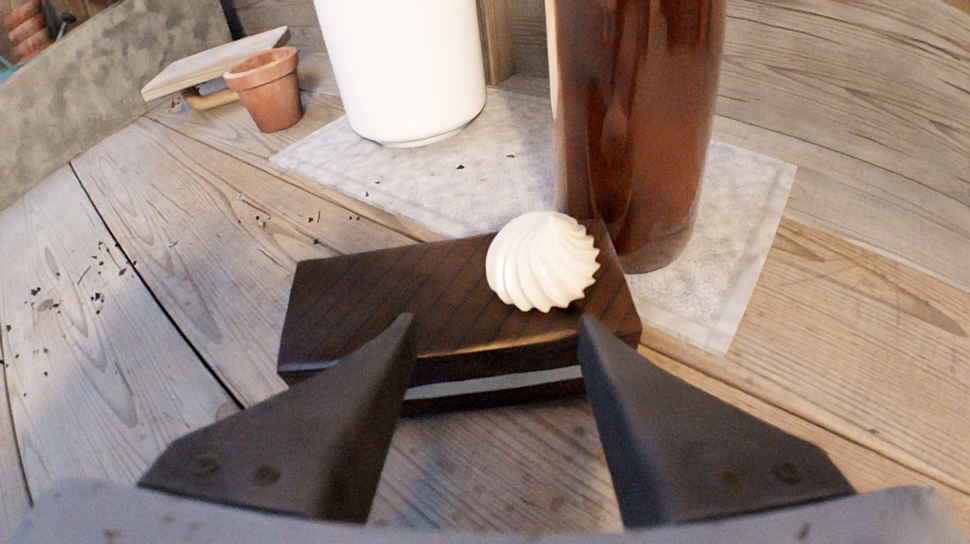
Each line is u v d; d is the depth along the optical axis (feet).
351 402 0.271
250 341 0.704
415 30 0.853
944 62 0.597
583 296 0.480
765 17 0.836
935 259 0.623
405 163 1.023
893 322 0.555
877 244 0.675
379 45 0.865
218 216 1.003
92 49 1.500
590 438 0.524
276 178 1.092
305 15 1.854
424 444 0.546
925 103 0.680
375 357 0.331
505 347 0.475
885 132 0.786
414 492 0.501
